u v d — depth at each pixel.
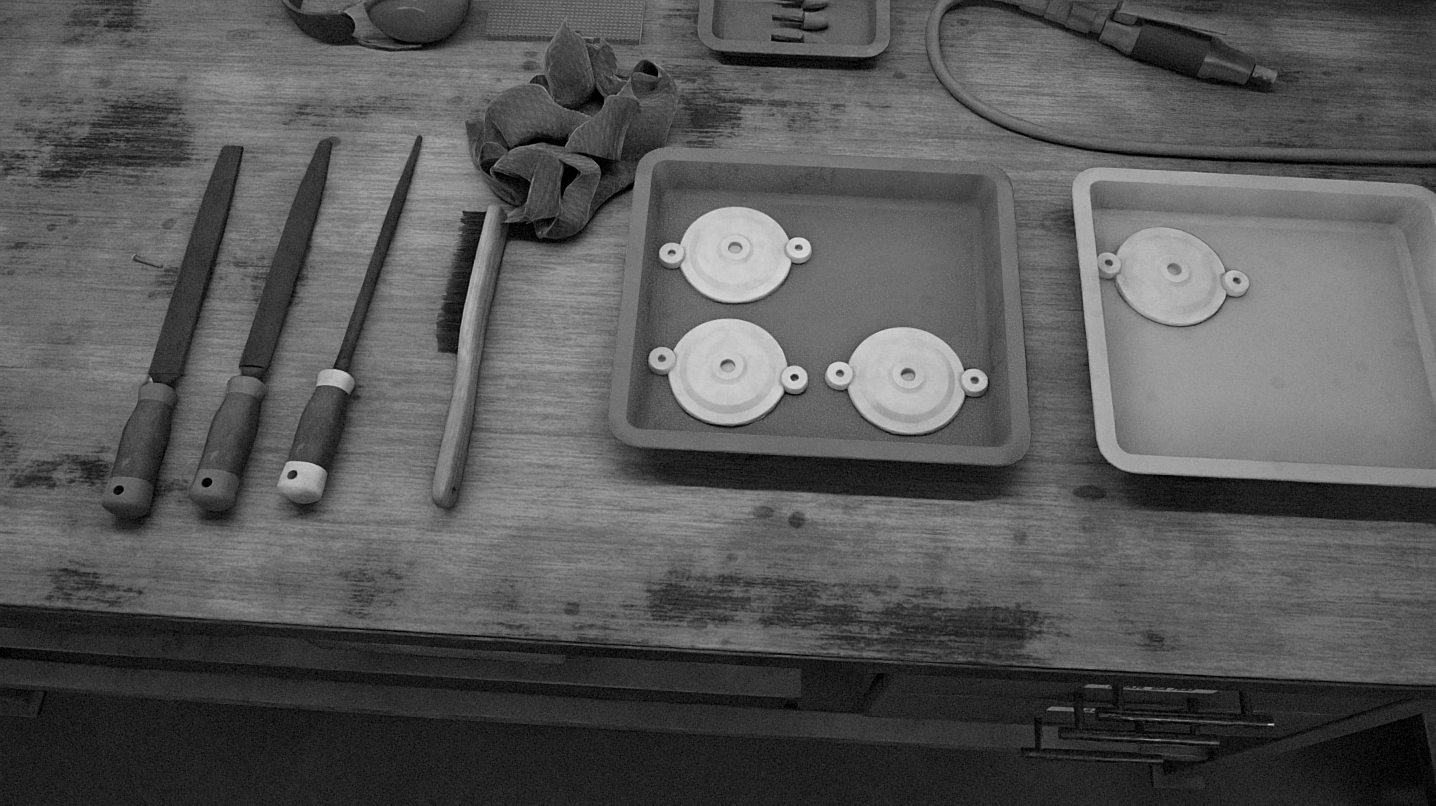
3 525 0.821
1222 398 0.861
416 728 1.569
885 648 0.780
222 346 0.887
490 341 0.888
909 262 0.916
